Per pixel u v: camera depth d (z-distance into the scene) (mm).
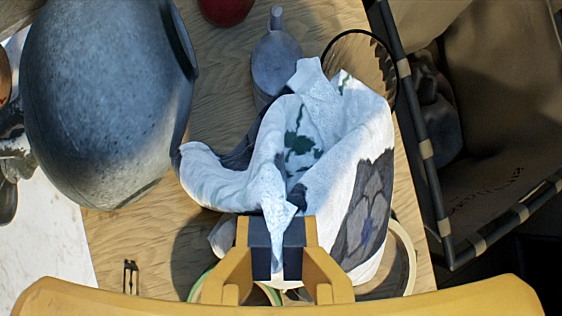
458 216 708
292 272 151
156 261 346
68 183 231
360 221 240
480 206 695
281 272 168
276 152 179
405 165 375
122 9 244
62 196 349
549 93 722
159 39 257
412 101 568
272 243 151
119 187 247
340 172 212
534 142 780
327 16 397
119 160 236
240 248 143
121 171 241
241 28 390
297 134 243
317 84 245
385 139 256
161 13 268
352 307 113
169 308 110
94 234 346
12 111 220
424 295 114
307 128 242
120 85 230
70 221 345
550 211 892
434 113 926
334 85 282
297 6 398
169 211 355
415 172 672
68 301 104
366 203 245
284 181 170
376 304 113
